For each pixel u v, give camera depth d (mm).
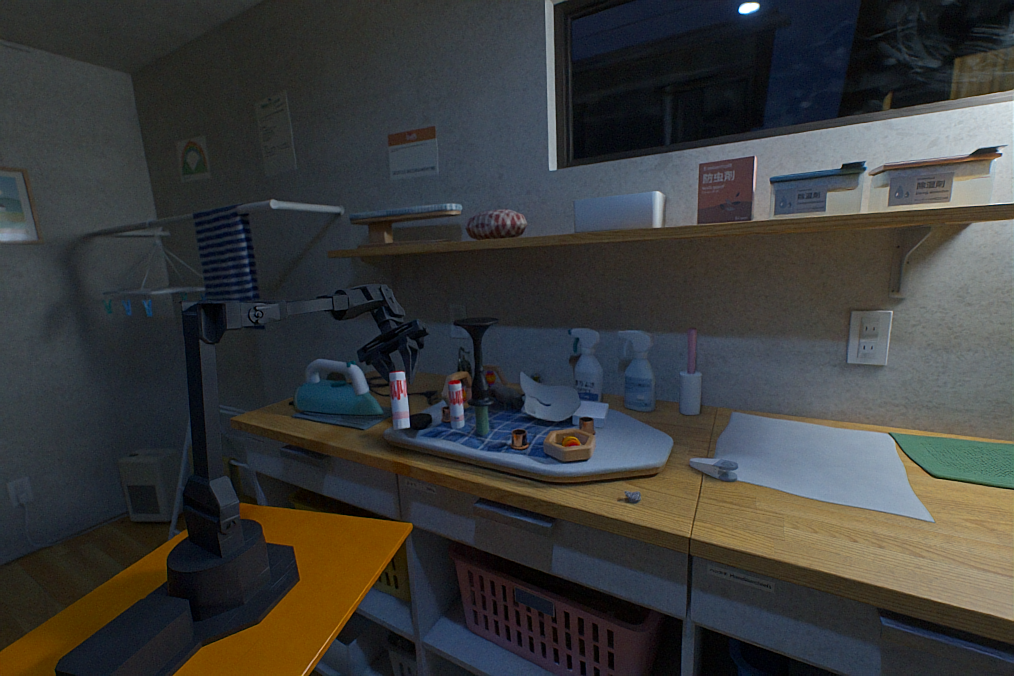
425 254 1528
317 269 1825
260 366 2167
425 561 1048
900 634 521
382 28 1446
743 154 1014
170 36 1926
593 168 1189
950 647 500
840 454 854
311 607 631
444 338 1554
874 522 646
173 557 629
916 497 701
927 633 513
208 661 552
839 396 1006
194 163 2130
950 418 917
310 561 729
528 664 976
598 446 866
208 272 1692
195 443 633
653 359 1202
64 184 2080
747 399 1103
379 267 1547
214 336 617
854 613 566
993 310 857
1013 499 685
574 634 886
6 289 1935
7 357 1948
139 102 2281
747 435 958
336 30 1544
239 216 1577
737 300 1074
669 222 1119
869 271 939
